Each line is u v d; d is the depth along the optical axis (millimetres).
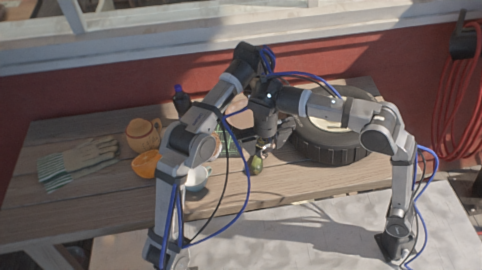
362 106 818
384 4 1510
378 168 1328
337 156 1287
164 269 927
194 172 1291
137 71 1479
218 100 871
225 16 1461
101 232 1199
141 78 1501
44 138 1434
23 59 1363
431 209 1189
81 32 1390
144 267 1073
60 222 1198
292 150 1385
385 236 1070
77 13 1347
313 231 1143
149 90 1539
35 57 1366
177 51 1438
